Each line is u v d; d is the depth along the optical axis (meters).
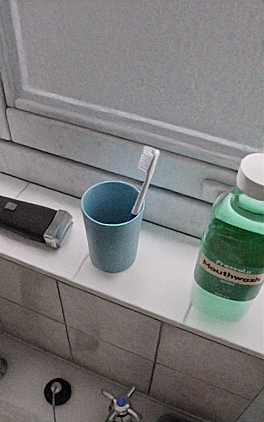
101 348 0.641
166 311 0.483
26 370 0.733
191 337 0.501
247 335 0.465
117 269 0.511
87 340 0.641
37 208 0.545
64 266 0.522
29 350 0.760
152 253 0.542
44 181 0.613
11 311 0.689
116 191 0.499
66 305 0.581
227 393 0.574
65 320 0.621
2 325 0.762
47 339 0.712
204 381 0.576
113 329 0.573
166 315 0.479
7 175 0.638
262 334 0.466
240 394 0.561
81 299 0.548
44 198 0.605
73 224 0.572
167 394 0.668
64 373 0.733
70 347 0.697
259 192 0.330
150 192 0.539
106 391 0.577
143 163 0.402
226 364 0.515
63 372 0.734
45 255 0.533
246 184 0.335
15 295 0.633
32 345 0.763
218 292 0.435
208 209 0.520
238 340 0.460
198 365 0.548
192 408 0.669
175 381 0.616
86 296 0.536
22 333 0.745
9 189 0.616
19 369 0.734
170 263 0.532
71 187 0.597
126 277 0.514
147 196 0.546
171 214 0.552
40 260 0.527
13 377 0.723
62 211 0.544
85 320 0.590
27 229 0.530
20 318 0.694
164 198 0.536
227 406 0.607
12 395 0.701
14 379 0.721
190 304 0.492
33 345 0.763
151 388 0.677
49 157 0.577
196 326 0.471
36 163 0.591
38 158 0.582
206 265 0.418
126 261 0.505
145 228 0.572
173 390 0.645
